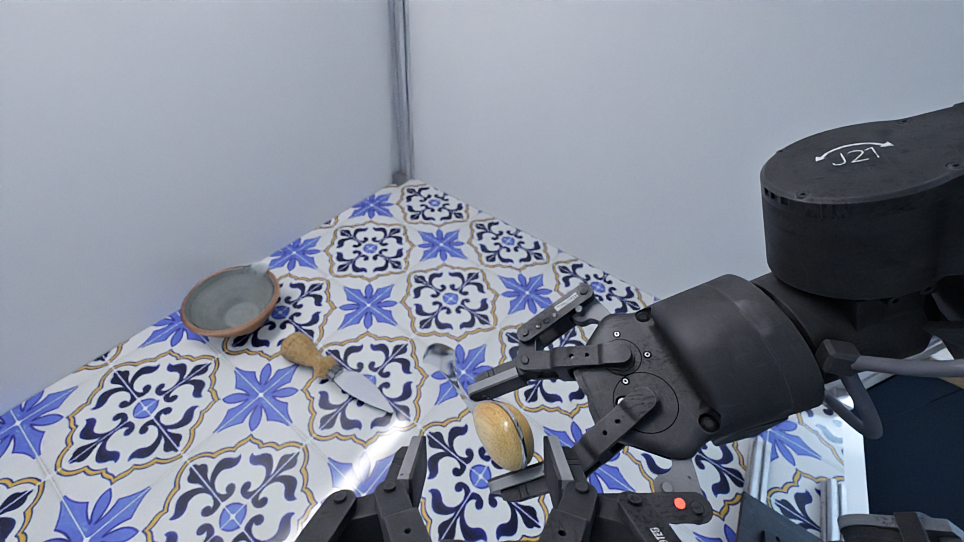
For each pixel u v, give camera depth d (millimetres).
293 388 575
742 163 546
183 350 606
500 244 848
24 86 396
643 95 572
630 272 770
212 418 535
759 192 554
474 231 873
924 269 138
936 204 124
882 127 149
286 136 673
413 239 838
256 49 565
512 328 686
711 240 635
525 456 189
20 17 373
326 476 494
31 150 422
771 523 472
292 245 795
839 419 608
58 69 410
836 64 435
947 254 135
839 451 570
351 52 702
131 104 475
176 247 606
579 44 585
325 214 843
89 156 465
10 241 443
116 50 440
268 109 623
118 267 550
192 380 572
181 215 589
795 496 521
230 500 468
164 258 598
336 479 493
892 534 344
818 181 143
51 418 519
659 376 196
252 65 570
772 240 168
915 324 157
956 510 859
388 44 764
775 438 577
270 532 448
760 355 163
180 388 562
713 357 169
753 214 575
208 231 637
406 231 855
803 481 536
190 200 589
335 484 489
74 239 492
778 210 154
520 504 489
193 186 583
